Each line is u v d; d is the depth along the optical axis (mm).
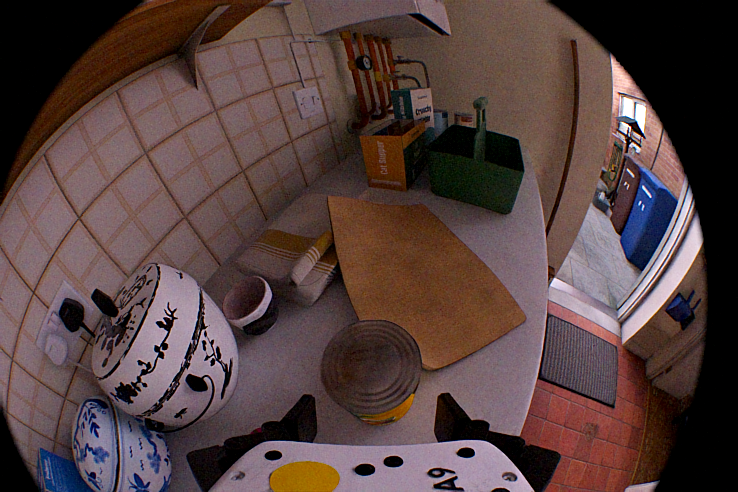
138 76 114
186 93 213
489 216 379
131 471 122
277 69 319
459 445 67
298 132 469
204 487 54
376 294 312
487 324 253
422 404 228
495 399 208
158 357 146
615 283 979
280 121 413
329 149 582
